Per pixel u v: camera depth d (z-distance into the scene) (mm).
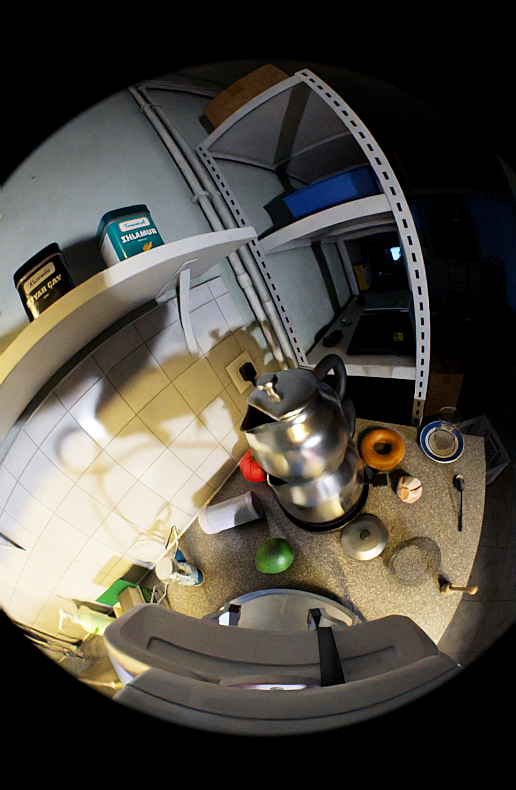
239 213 385
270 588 239
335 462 208
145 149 140
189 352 394
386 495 295
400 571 167
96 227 181
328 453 194
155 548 340
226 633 58
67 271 116
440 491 235
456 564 119
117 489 288
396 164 858
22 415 146
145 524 328
